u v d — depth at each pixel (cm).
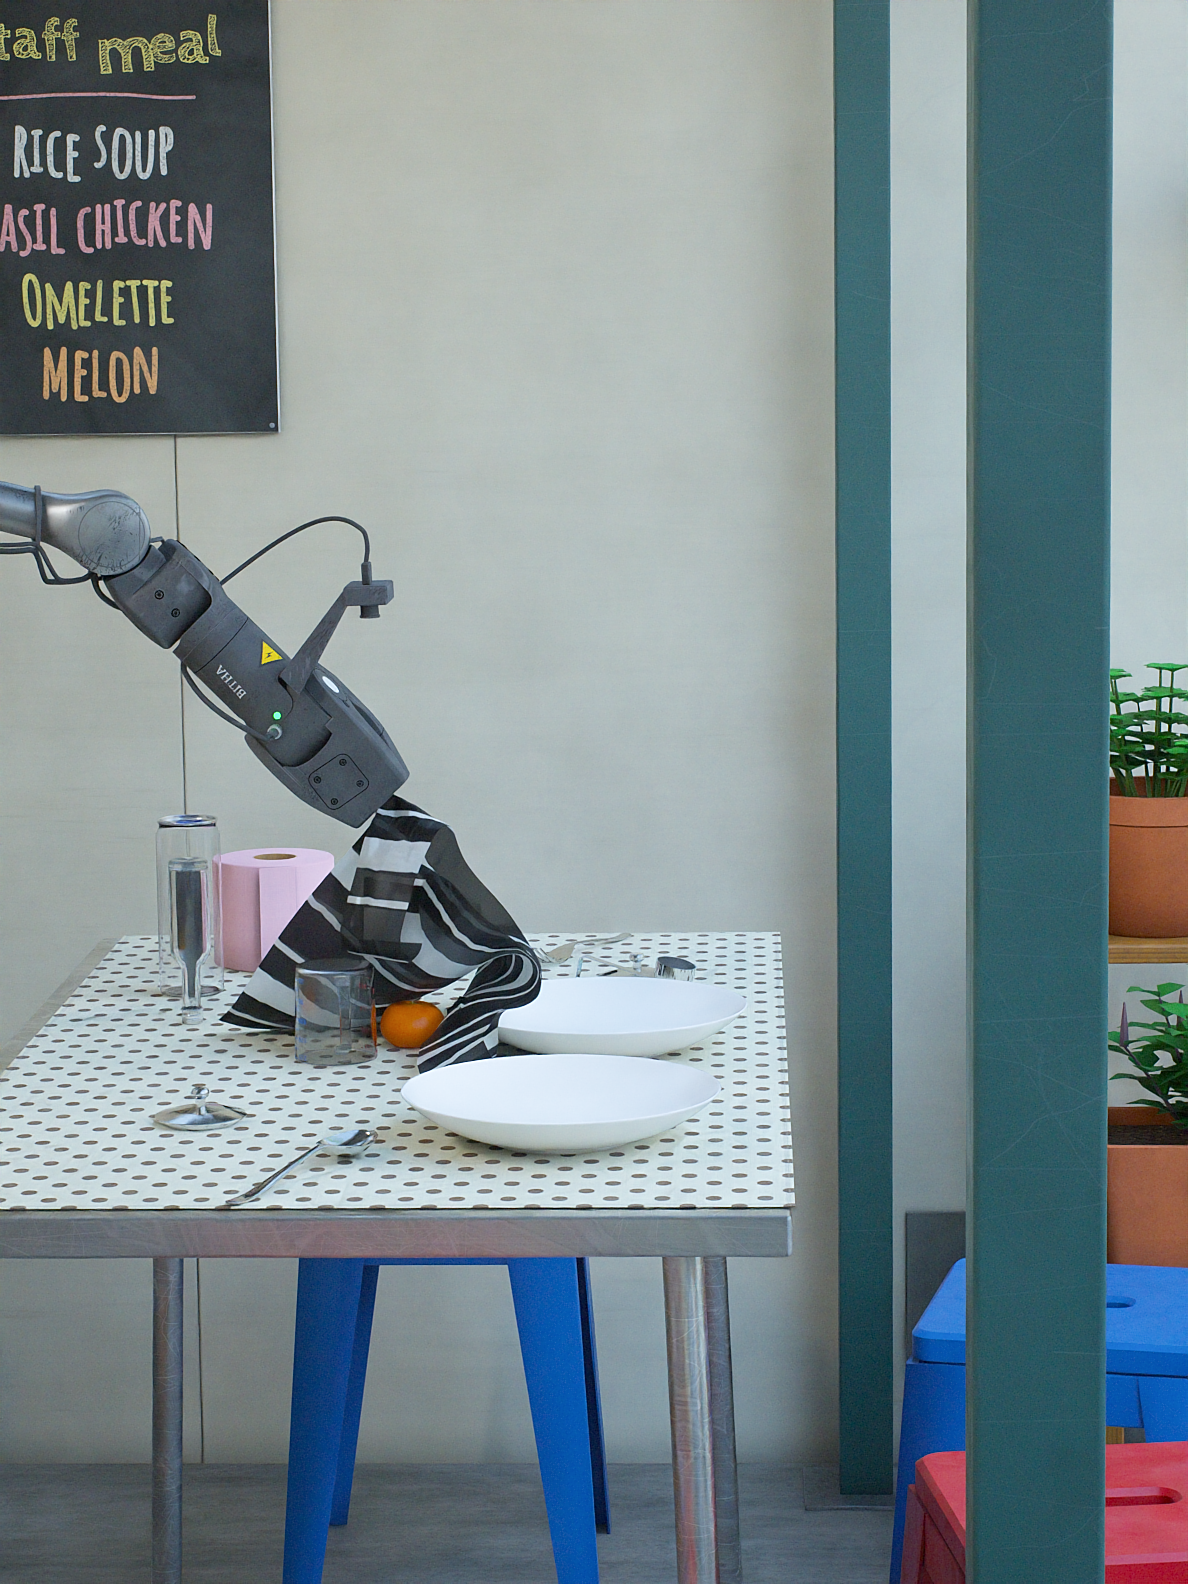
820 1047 444.7
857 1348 436.0
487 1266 449.7
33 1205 273.3
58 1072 317.2
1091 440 168.7
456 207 433.0
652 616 438.5
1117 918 406.6
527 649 439.6
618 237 432.8
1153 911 404.9
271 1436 453.5
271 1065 318.9
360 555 438.8
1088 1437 174.9
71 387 436.1
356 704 321.9
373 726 322.3
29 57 431.2
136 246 433.7
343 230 433.8
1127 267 431.1
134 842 444.3
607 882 442.9
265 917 357.7
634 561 437.7
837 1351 449.5
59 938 446.2
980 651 170.2
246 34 430.0
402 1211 270.8
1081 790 170.8
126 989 352.3
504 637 439.5
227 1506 438.7
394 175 432.8
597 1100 298.4
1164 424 433.4
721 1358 375.2
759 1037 327.6
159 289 434.3
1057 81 166.6
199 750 442.6
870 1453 437.7
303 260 434.4
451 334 435.0
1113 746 405.8
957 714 438.8
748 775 440.6
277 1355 452.1
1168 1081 395.6
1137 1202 383.5
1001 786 170.9
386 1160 285.4
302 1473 398.5
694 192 431.8
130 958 367.6
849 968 430.1
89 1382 453.4
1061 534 169.3
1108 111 166.8
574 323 434.3
